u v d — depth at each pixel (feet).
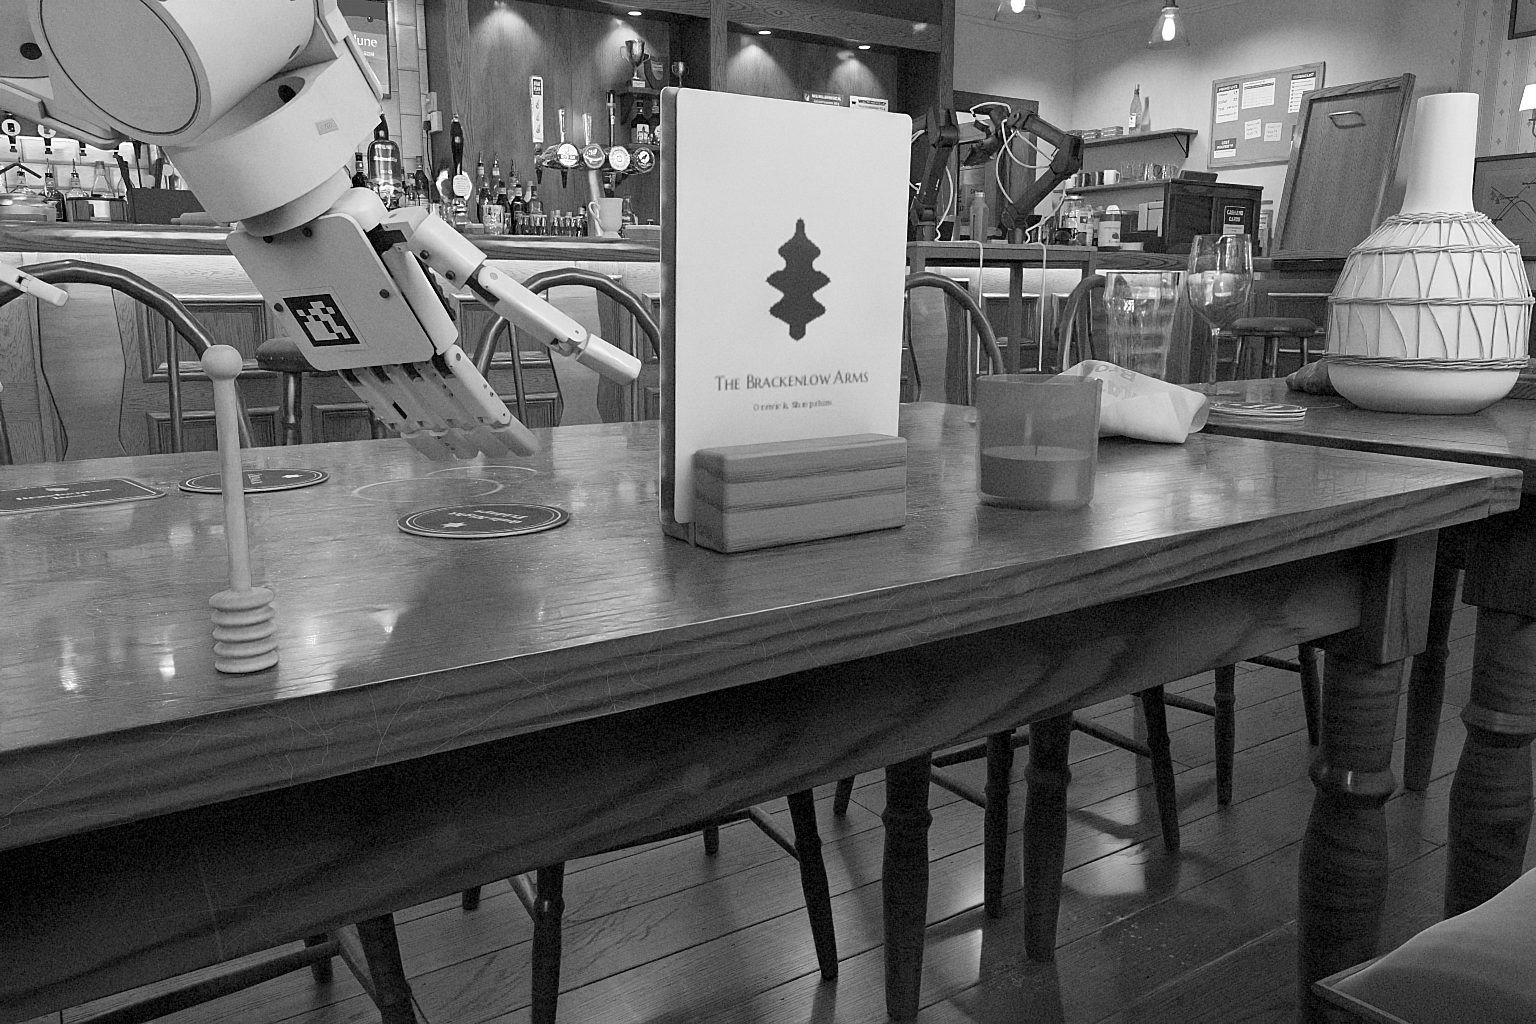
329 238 1.708
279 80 1.718
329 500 2.346
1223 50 22.859
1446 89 19.481
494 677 1.335
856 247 2.024
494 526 2.053
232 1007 4.650
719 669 1.513
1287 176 20.512
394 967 3.728
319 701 1.225
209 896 1.363
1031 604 1.838
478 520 2.107
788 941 5.125
